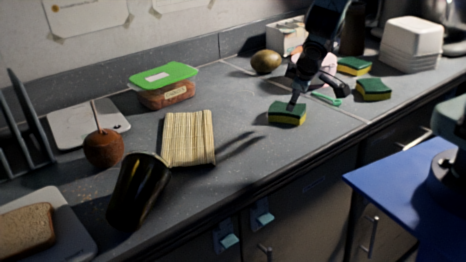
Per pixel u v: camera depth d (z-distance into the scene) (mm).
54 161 814
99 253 593
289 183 827
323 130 869
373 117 905
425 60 1103
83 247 591
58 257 577
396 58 1144
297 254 971
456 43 1204
